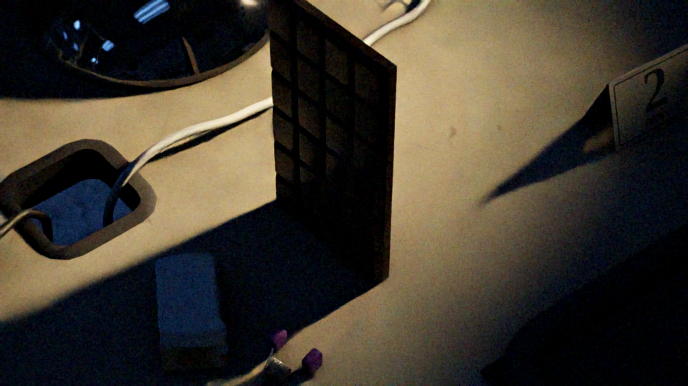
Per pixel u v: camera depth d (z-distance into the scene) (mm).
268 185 1027
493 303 970
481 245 998
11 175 1027
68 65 1083
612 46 1112
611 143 1054
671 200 1024
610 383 924
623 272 956
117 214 1978
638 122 1049
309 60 893
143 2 1069
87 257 987
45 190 1045
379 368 938
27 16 1105
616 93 1030
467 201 1021
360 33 1116
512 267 987
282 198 1004
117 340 948
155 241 996
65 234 1957
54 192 1054
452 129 1060
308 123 928
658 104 1053
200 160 1039
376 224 935
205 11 1076
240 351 944
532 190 1027
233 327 955
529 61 1102
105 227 1001
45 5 1092
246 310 963
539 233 1005
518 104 1075
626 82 1031
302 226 1006
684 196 1026
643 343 943
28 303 964
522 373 909
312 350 930
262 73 1090
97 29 1071
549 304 970
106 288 972
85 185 2007
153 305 965
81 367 935
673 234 976
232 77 1087
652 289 968
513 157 1045
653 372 930
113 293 970
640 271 958
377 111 869
